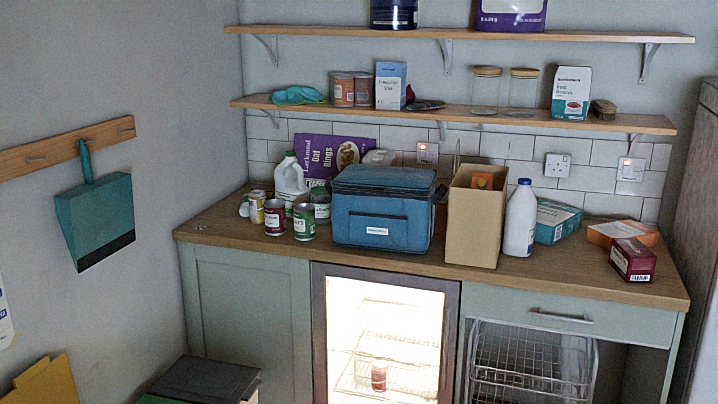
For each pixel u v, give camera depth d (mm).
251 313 2131
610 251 1826
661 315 1676
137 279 1929
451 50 2168
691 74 1966
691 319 1745
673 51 1960
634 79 2022
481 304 1834
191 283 2159
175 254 2123
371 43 2253
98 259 1654
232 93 2391
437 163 2313
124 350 1905
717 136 1691
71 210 1521
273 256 2011
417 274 1845
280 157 2523
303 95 2239
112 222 1684
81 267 1594
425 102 2127
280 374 2184
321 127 2420
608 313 1720
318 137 2429
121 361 1896
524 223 1831
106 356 1824
